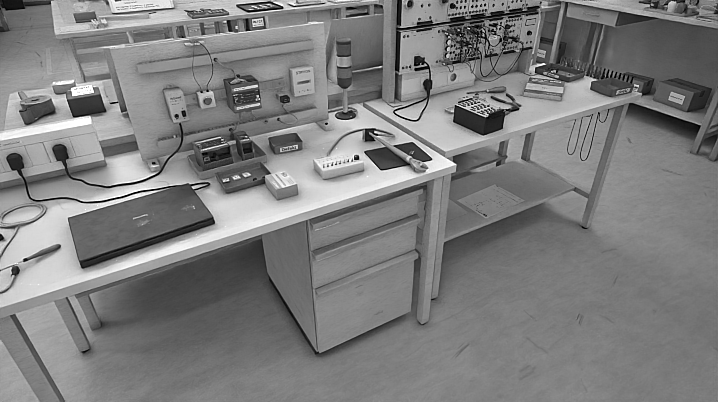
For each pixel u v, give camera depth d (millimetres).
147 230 1246
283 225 1348
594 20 3790
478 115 1801
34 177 1520
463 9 2045
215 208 1384
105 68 5311
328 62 2167
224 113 1671
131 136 1697
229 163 1582
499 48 2265
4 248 1218
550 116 1978
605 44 4494
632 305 2139
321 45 1742
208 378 1816
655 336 1985
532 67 2578
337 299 1742
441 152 1722
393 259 1798
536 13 2277
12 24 7327
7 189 1482
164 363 1876
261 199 1426
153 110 1542
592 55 4524
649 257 2430
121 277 1162
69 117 1831
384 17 1953
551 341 1964
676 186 3041
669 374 1824
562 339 1973
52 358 1899
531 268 2359
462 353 1913
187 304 2154
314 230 1525
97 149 1519
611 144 2350
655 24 4055
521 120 1943
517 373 1830
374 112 2069
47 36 6637
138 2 3645
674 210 2802
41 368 1203
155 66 1457
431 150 1707
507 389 1770
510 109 2022
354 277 1711
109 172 1574
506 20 2202
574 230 2634
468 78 2279
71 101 1800
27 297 1071
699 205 2848
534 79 2329
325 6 3871
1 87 4762
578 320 2063
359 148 1724
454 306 2137
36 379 1205
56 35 3029
